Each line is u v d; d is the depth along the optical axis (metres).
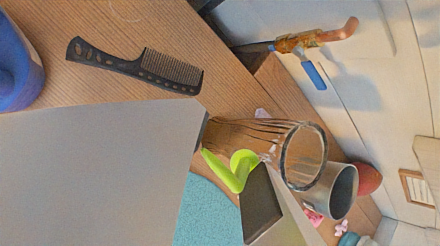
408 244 0.941
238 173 0.071
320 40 0.306
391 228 1.037
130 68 0.289
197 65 0.367
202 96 0.383
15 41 0.112
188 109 0.058
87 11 0.228
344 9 0.281
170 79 0.340
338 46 0.349
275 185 0.073
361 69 0.393
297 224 0.054
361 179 0.638
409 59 0.313
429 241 0.845
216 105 0.405
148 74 0.309
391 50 0.298
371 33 0.292
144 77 0.306
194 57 0.361
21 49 0.121
